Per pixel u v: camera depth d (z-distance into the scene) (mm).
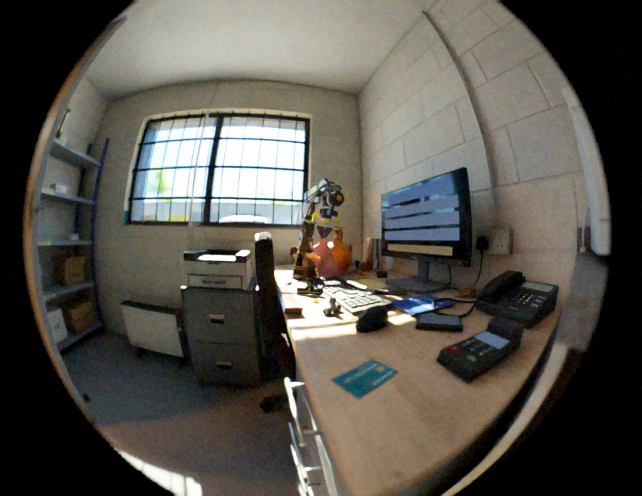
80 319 657
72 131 577
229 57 1067
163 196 1256
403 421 133
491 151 520
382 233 1011
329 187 977
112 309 1033
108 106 967
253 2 584
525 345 179
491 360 168
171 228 1243
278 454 473
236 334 954
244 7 611
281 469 387
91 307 849
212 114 1387
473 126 581
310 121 1597
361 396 186
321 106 1563
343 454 100
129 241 1130
